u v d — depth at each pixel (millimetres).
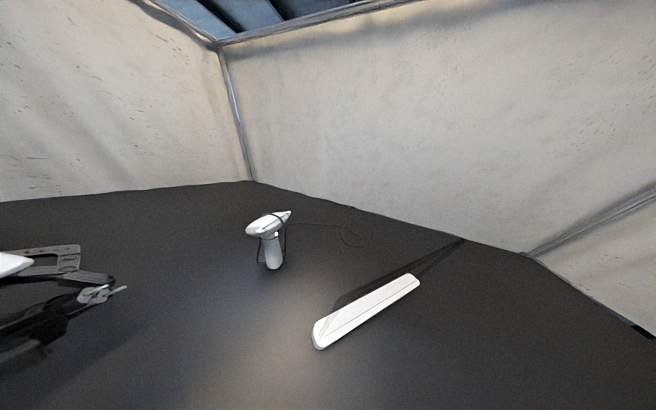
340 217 660
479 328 261
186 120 676
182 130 677
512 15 326
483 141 457
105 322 197
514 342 247
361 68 489
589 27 301
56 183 474
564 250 486
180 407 143
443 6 360
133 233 370
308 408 154
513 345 242
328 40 490
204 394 153
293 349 198
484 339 245
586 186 414
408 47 420
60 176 475
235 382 163
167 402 145
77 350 169
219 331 205
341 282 315
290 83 620
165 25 523
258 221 219
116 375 156
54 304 127
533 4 310
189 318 214
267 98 699
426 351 217
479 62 378
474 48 372
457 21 364
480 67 381
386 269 375
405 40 417
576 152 384
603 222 415
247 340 200
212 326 209
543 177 434
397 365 197
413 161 572
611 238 401
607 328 299
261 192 852
